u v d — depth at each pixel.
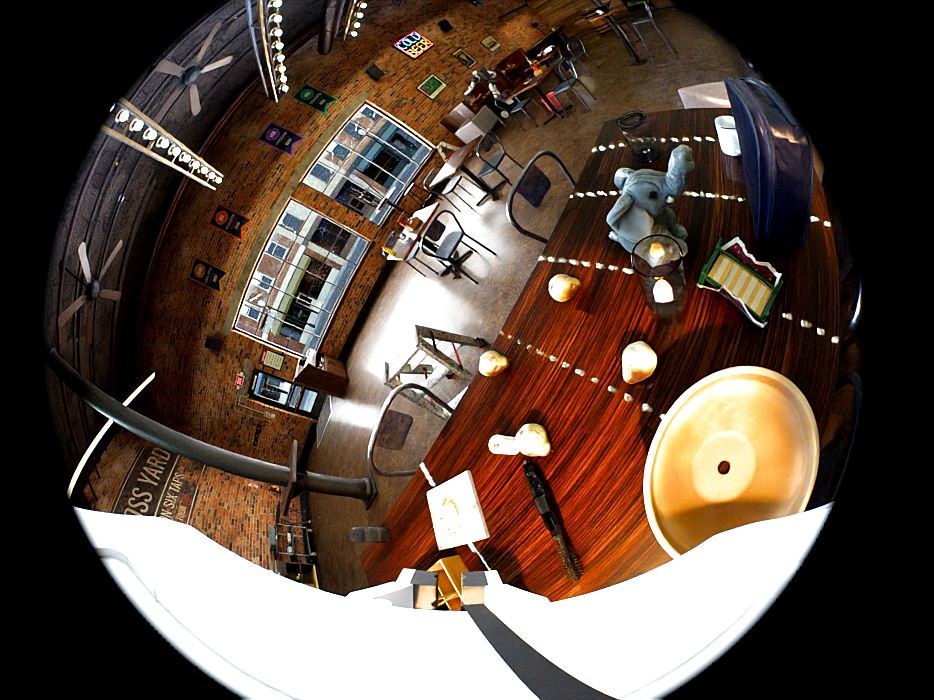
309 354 4.828
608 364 0.474
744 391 0.194
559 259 0.689
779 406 0.136
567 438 0.483
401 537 0.733
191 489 2.916
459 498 0.614
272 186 3.839
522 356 0.673
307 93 3.201
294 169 3.929
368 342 4.821
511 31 4.094
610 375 0.461
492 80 3.573
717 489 0.206
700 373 0.310
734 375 0.196
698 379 0.310
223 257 3.810
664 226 0.365
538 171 0.951
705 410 0.250
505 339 0.748
